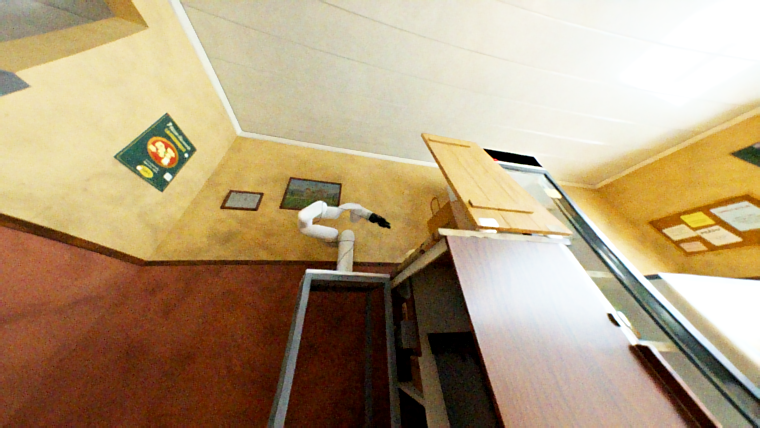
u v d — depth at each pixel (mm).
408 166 2325
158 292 1130
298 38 1387
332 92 1681
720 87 1927
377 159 2263
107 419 892
